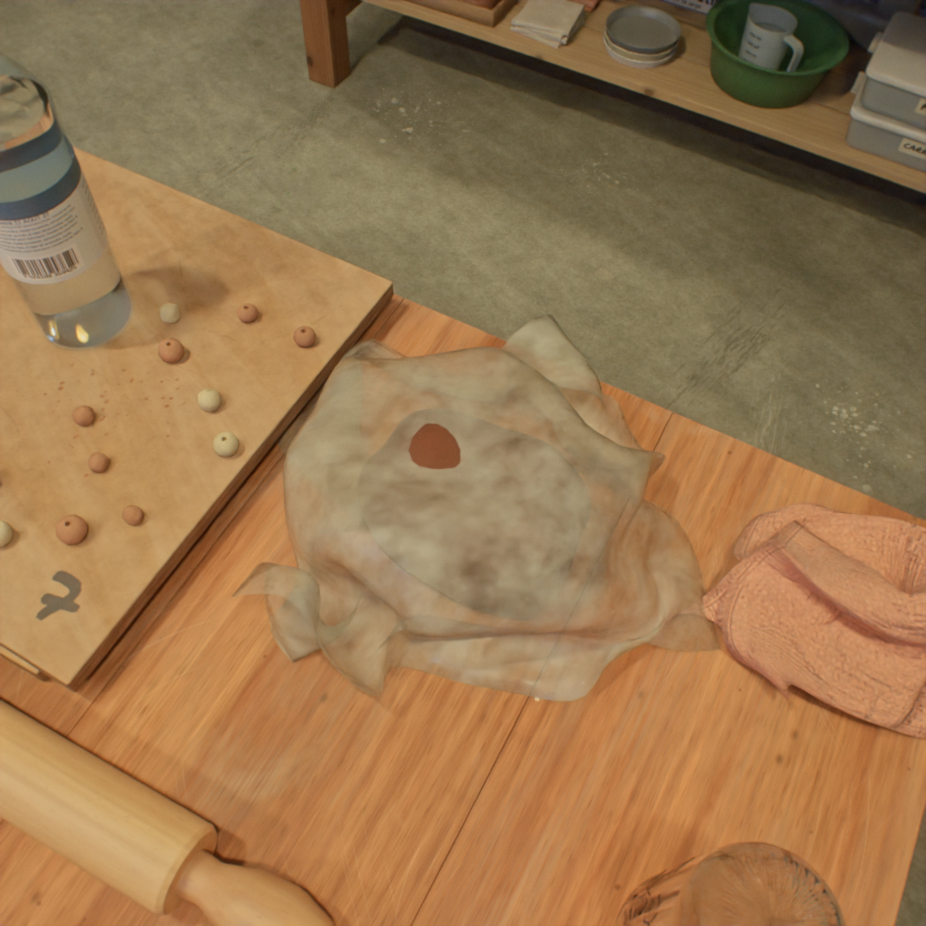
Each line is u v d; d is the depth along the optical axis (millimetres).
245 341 591
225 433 538
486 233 1772
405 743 482
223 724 484
